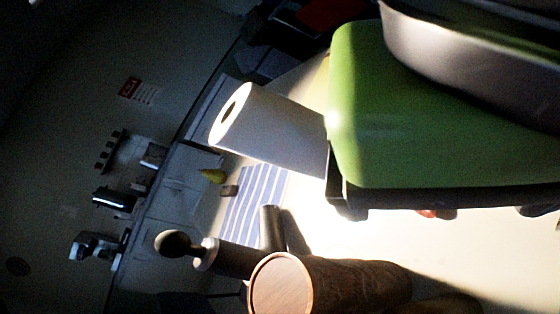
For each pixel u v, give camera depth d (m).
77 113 2.148
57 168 2.007
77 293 1.844
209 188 1.035
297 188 0.498
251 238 0.540
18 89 1.724
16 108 1.821
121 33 2.385
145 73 2.508
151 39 2.551
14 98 1.727
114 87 2.344
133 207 2.002
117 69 2.364
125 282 1.687
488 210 0.189
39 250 1.766
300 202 0.465
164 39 2.623
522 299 0.109
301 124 0.279
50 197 1.934
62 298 1.738
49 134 1.994
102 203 1.889
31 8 1.162
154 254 1.820
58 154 2.026
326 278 0.170
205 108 2.167
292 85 0.824
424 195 0.055
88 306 1.856
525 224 0.150
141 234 1.835
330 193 0.082
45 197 1.908
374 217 0.308
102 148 2.249
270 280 0.198
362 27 0.053
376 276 0.198
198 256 0.297
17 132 1.821
